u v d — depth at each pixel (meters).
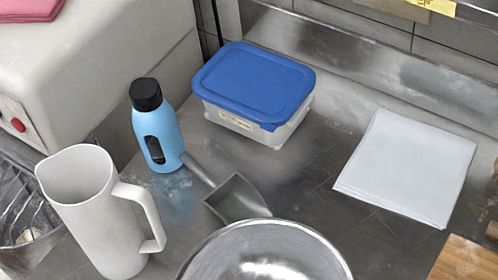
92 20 1.024
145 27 1.137
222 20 1.322
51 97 0.995
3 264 1.269
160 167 1.064
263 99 1.039
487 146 1.051
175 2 1.185
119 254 0.893
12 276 1.334
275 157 1.083
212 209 0.980
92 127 1.123
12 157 1.182
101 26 1.034
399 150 1.058
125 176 1.089
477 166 1.026
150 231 1.011
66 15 1.033
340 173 1.047
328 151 1.079
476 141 1.060
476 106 1.031
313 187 1.035
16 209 1.535
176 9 1.197
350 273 0.827
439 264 0.890
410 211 0.977
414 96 1.108
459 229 0.954
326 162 1.065
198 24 1.384
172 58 1.273
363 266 0.933
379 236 0.963
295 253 0.919
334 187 1.029
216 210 1.014
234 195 1.037
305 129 1.116
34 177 1.155
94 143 1.330
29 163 1.131
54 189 0.839
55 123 1.029
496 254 0.889
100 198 0.783
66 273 0.974
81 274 0.971
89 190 0.910
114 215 0.828
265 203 1.006
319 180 1.042
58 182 0.848
